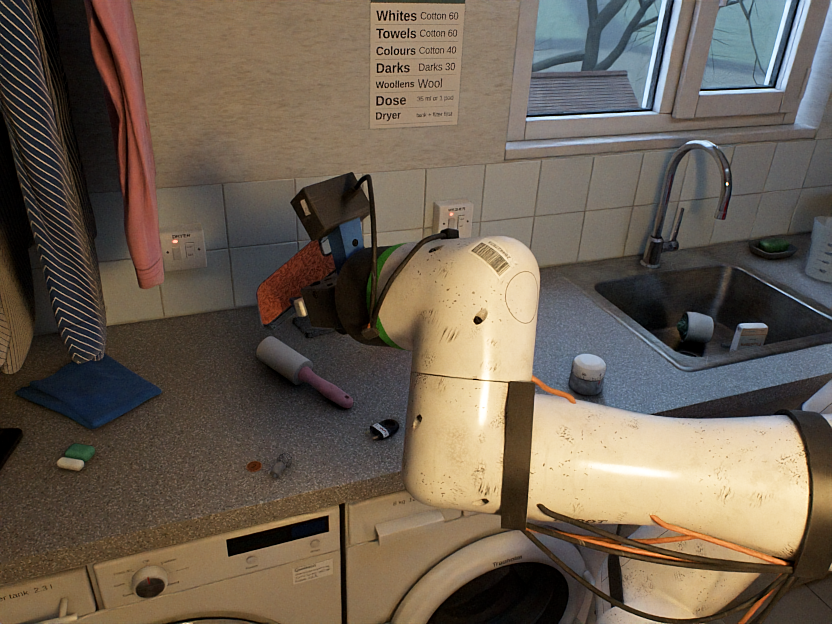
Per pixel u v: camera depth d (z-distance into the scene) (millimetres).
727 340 1835
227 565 1094
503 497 531
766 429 521
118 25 756
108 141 1289
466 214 1586
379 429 1153
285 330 1456
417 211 1588
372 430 1159
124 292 1429
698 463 513
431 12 1391
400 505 1173
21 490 1016
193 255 1395
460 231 1602
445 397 540
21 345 1024
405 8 1369
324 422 1186
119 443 1117
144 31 1226
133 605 1068
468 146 1563
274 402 1231
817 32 1813
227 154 1379
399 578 1268
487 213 1659
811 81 1931
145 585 1026
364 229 1560
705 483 509
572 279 1729
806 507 488
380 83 1422
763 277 1788
